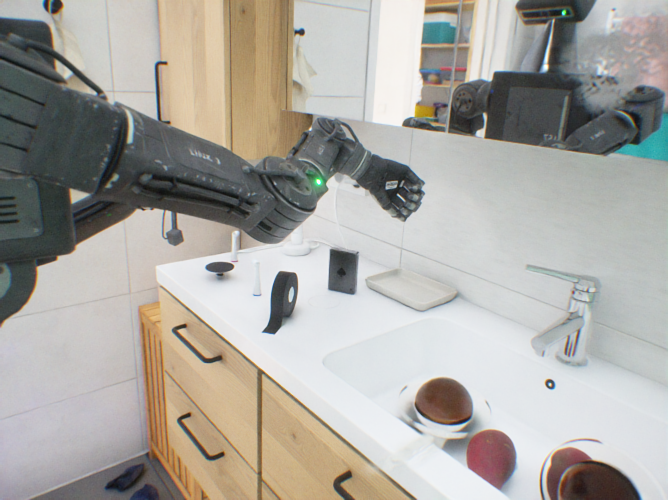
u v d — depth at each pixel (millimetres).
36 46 432
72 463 1660
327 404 731
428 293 1109
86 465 1693
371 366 926
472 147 1022
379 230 1271
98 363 1624
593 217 862
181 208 557
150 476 1716
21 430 1529
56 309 1499
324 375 792
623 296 845
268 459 909
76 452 1658
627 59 633
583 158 858
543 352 785
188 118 1393
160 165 494
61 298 1498
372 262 1288
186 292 1070
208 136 1319
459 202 1069
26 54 408
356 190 1246
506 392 911
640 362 842
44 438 1580
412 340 989
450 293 1068
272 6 1235
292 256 1299
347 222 1360
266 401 878
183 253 1705
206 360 975
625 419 765
